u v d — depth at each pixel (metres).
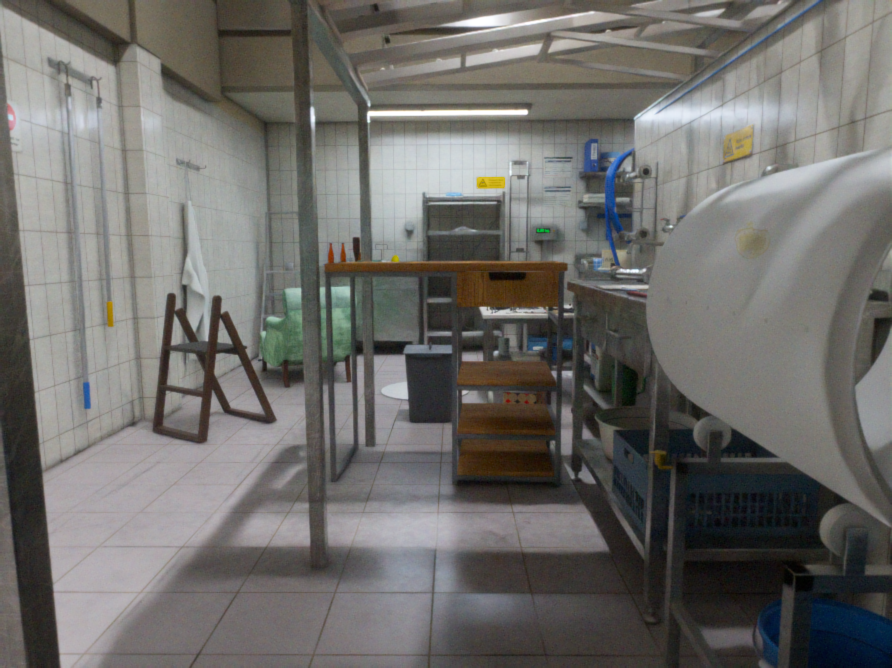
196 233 4.597
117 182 3.684
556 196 6.618
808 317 0.840
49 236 3.062
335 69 2.511
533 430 2.759
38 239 2.981
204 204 4.971
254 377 3.712
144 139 3.743
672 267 1.395
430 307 6.793
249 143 6.075
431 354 3.739
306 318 1.968
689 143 3.021
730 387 1.121
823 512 1.935
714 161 2.732
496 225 6.667
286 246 6.726
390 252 6.720
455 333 2.721
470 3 2.285
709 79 2.782
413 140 6.561
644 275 2.356
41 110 3.006
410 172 6.605
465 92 5.372
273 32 5.039
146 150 3.767
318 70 5.073
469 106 5.787
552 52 2.967
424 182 6.617
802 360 0.851
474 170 6.594
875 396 1.476
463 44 2.672
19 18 2.856
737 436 2.173
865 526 0.917
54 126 3.103
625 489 2.040
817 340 0.816
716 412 1.334
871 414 1.434
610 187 4.000
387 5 2.201
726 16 2.711
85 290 3.360
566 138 6.538
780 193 1.104
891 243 0.727
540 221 6.655
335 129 6.557
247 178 6.012
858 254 0.773
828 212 0.892
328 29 2.130
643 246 3.758
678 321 1.320
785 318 0.896
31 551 0.633
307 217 1.926
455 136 6.550
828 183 0.967
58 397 3.127
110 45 3.614
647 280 2.359
